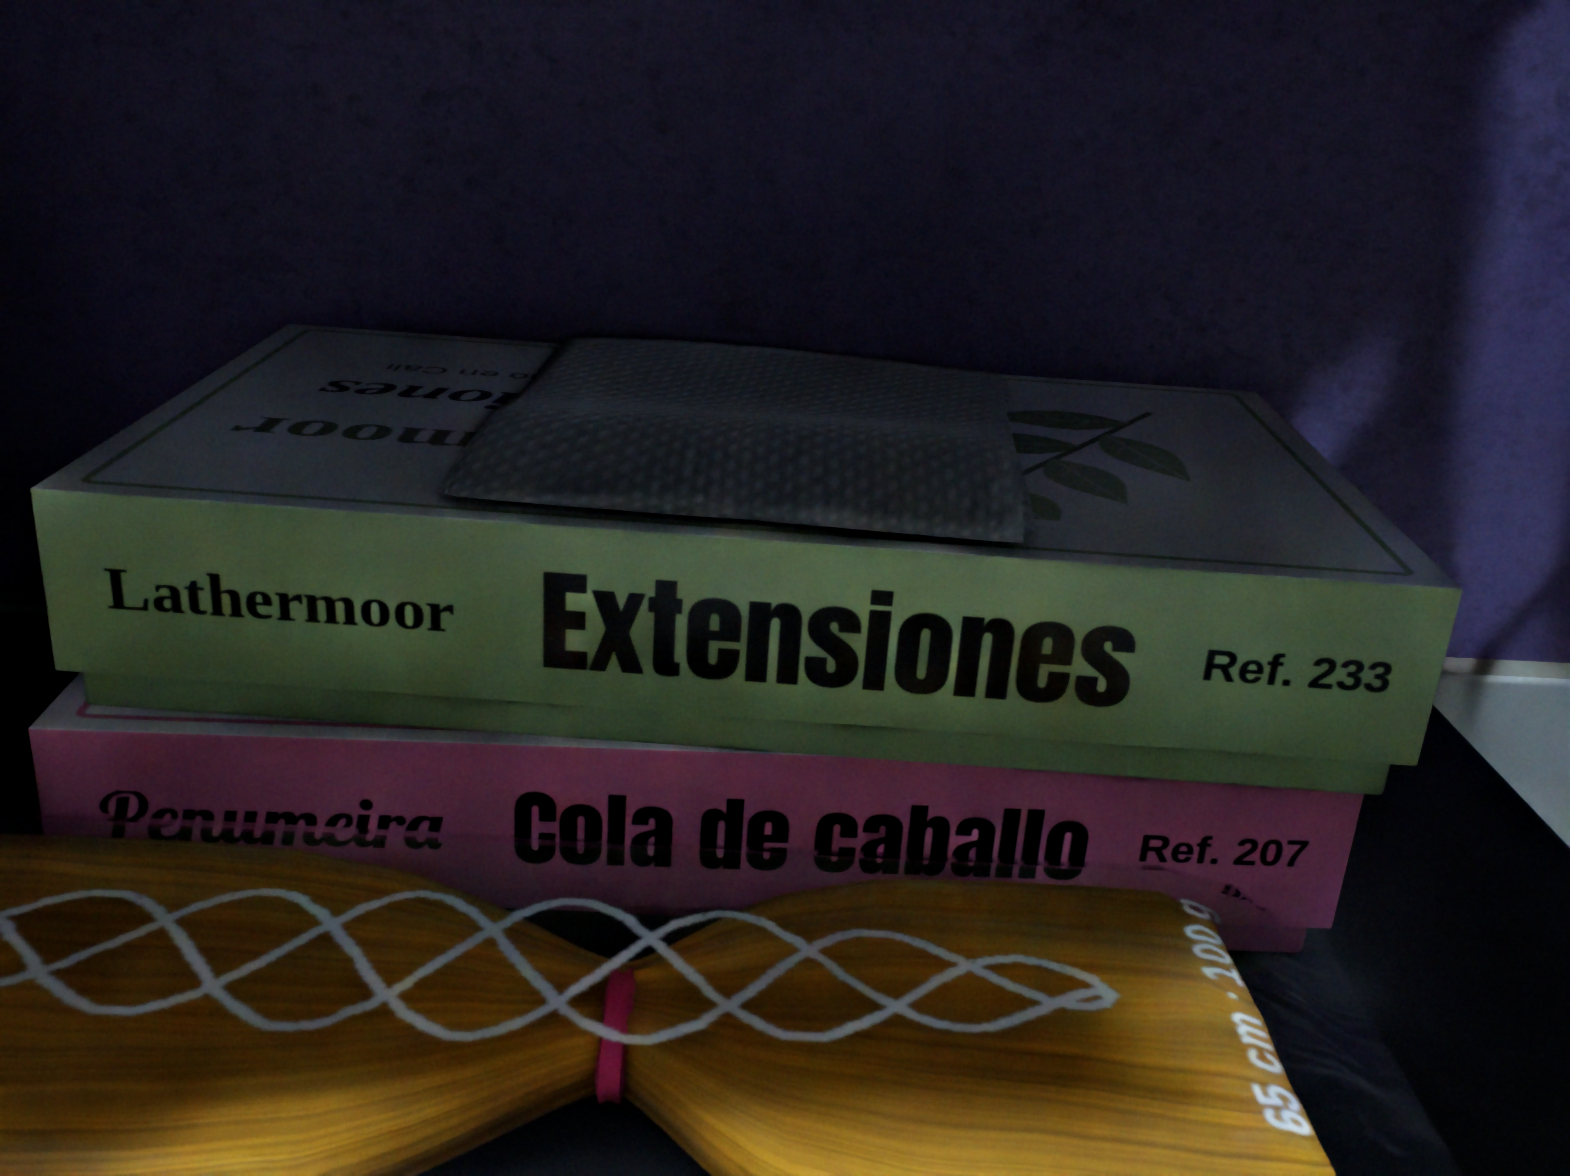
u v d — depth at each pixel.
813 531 0.356
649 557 0.350
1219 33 0.504
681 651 0.360
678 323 0.537
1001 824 0.385
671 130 0.512
